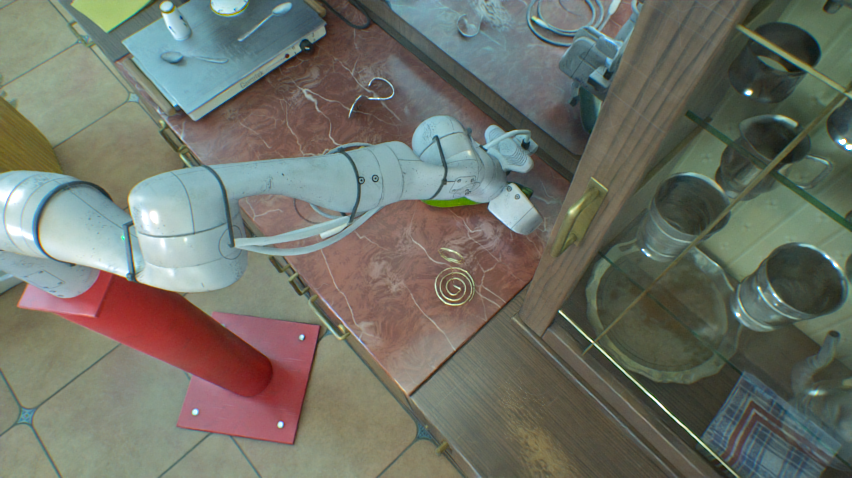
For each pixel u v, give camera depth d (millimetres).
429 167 620
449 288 909
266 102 1087
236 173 502
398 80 1101
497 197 847
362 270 928
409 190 620
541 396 831
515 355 859
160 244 470
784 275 543
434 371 854
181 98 1039
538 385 838
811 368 693
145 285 1014
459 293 905
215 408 1699
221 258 493
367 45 1143
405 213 972
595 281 845
